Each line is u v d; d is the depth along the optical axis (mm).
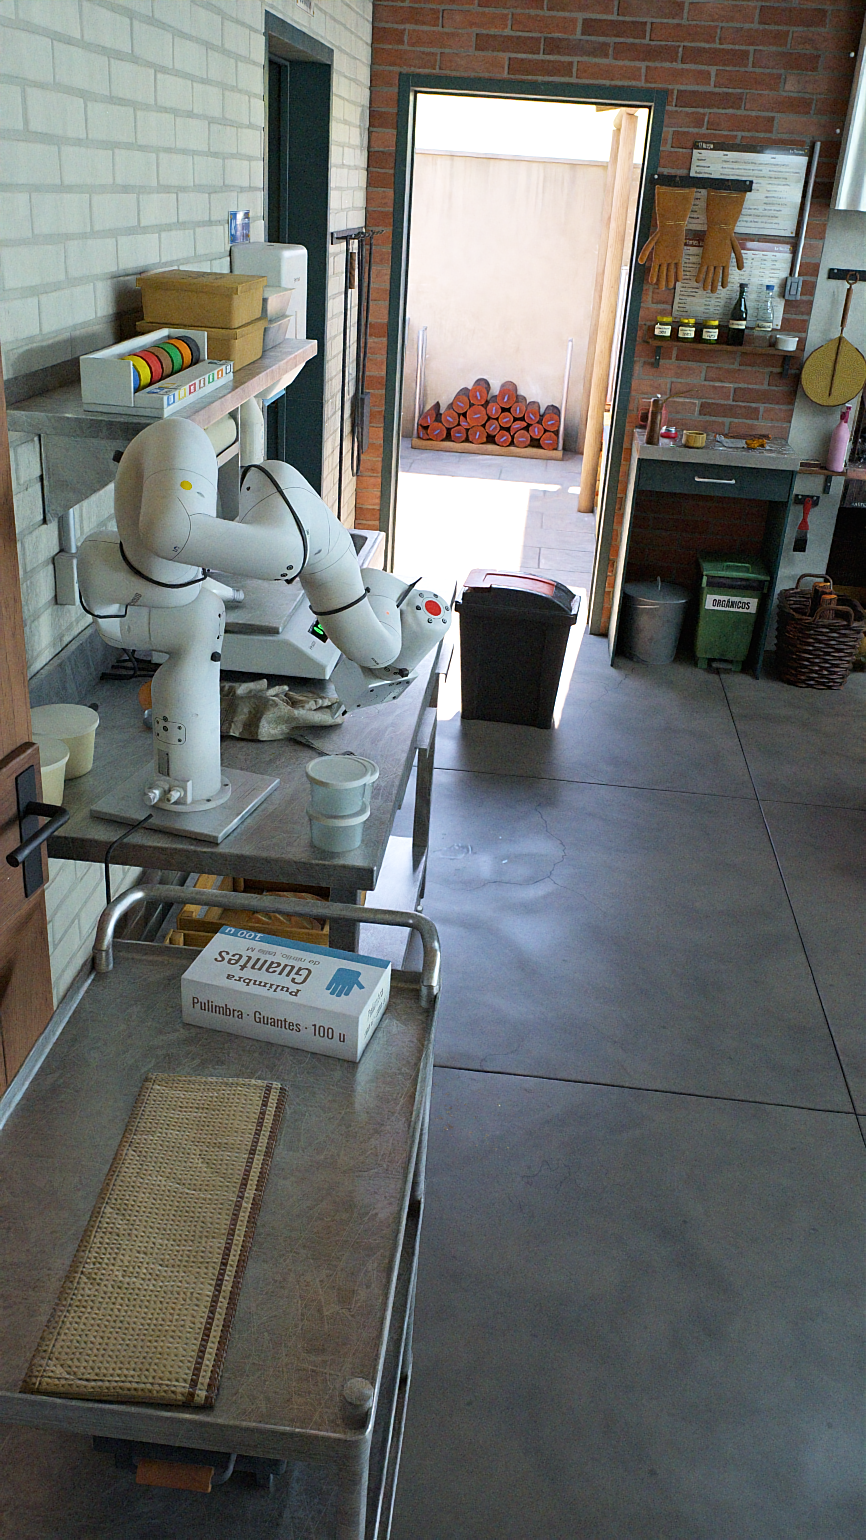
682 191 4671
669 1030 2915
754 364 4959
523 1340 2108
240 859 1724
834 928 3376
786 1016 2995
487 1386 2024
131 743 2021
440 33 4592
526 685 4437
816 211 4715
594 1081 2730
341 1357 1082
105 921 1567
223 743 2044
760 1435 1977
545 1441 1942
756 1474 1917
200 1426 1001
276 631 2252
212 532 1415
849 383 4904
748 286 4840
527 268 8798
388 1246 1197
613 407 5204
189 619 1687
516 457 8941
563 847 3692
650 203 4756
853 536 5740
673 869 3613
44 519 1991
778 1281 2259
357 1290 1148
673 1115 2647
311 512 1511
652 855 3681
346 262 4257
